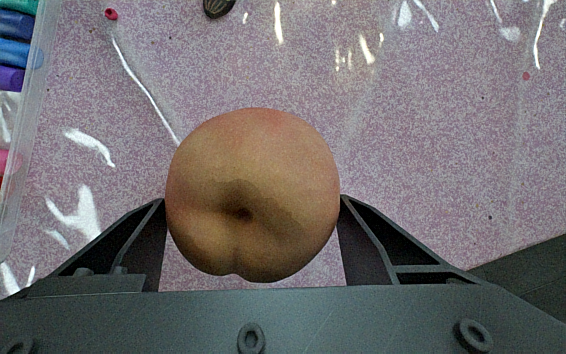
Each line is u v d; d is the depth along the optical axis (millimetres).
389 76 177
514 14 183
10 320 50
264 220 96
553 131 187
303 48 172
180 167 108
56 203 161
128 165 165
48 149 161
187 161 106
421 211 180
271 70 171
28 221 160
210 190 98
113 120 163
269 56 171
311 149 105
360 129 176
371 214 111
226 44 168
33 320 50
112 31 163
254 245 100
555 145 187
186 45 166
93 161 163
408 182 179
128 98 164
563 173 188
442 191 181
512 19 183
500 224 185
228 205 101
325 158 108
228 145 102
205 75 168
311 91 173
